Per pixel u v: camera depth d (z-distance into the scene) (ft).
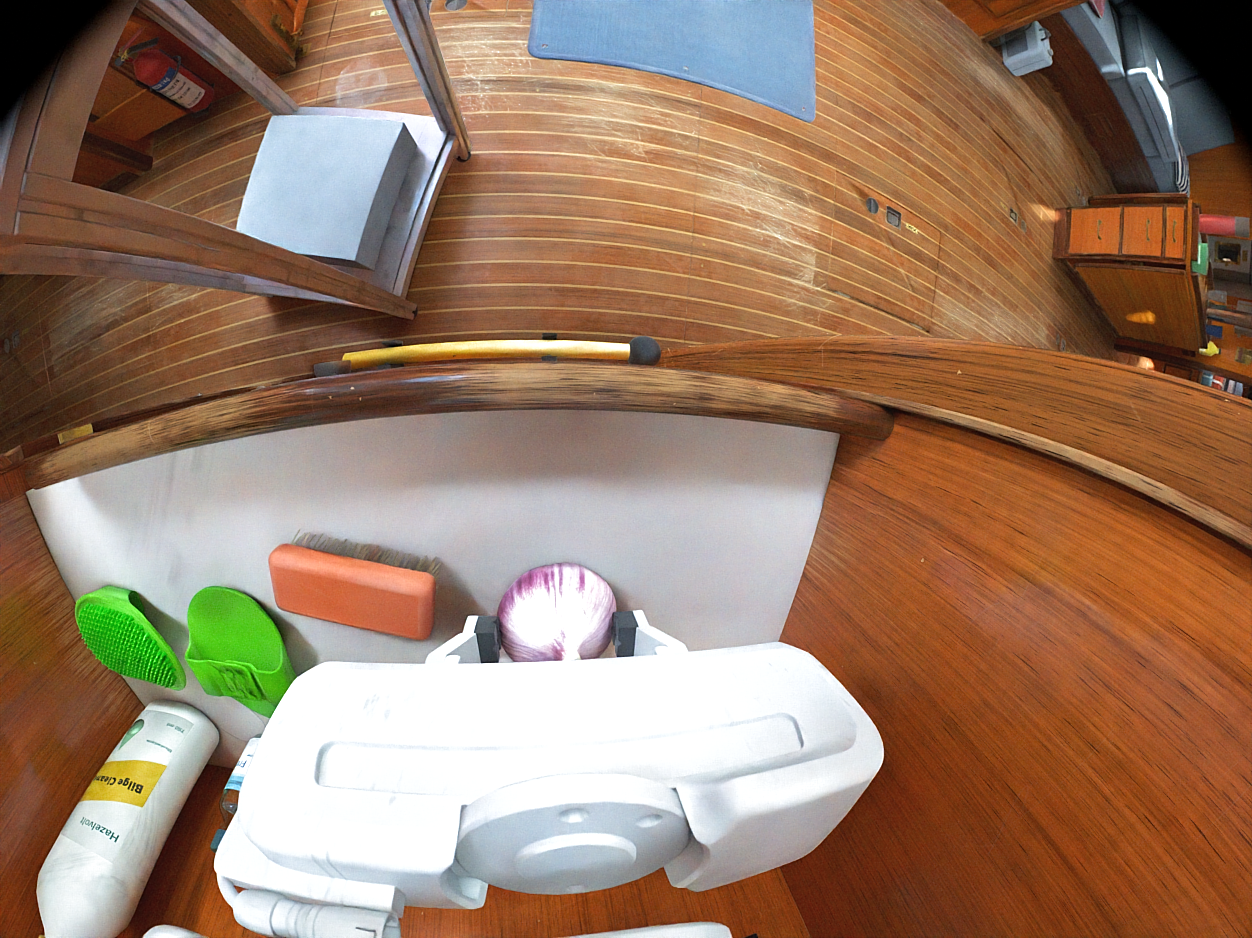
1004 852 0.260
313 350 2.374
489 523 0.582
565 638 0.534
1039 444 0.254
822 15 1.207
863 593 0.584
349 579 0.473
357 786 0.240
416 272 2.306
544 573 0.572
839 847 0.574
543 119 1.825
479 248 2.327
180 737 0.538
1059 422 0.242
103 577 0.408
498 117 1.746
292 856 0.171
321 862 0.177
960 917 0.283
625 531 0.637
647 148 2.086
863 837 0.519
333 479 0.488
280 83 0.963
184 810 0.579
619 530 0.634
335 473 0.485
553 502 0.587
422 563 0.567
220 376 2.172
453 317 2.569
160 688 0.577
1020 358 0.272
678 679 0.398
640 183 2.254
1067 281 2.951
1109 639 0.194
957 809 0.350
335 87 1.191
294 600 0.465
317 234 1.439
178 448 0.299
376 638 0.643
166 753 0.482
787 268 2.787
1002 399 0.309
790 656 0.437
